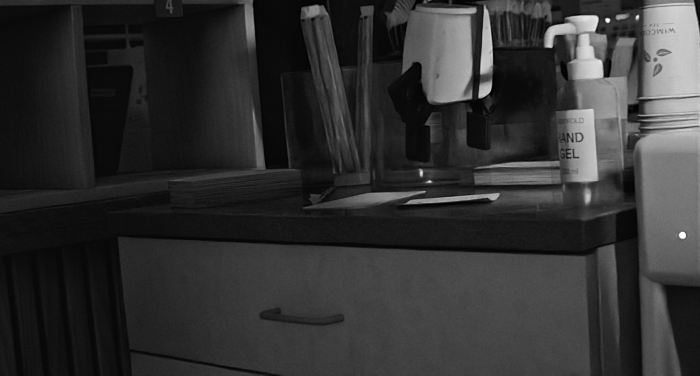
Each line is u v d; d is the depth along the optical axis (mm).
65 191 1586
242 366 1376
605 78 1892
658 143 1001
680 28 1256
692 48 1259
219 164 1900
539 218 1042
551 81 1820
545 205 1154
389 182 1669
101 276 1644
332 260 1248
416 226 1145
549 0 5387
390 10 2159
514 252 1084
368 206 1305
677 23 1256
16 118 1725
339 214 1236
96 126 2136
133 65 2452
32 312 1559
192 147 1947
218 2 1779
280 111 2286
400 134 1772
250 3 1826
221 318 1395
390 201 1348
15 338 1554
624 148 1897
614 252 1054
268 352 1339
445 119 1707
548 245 1035
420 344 1170
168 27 1963
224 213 1360
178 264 1445
